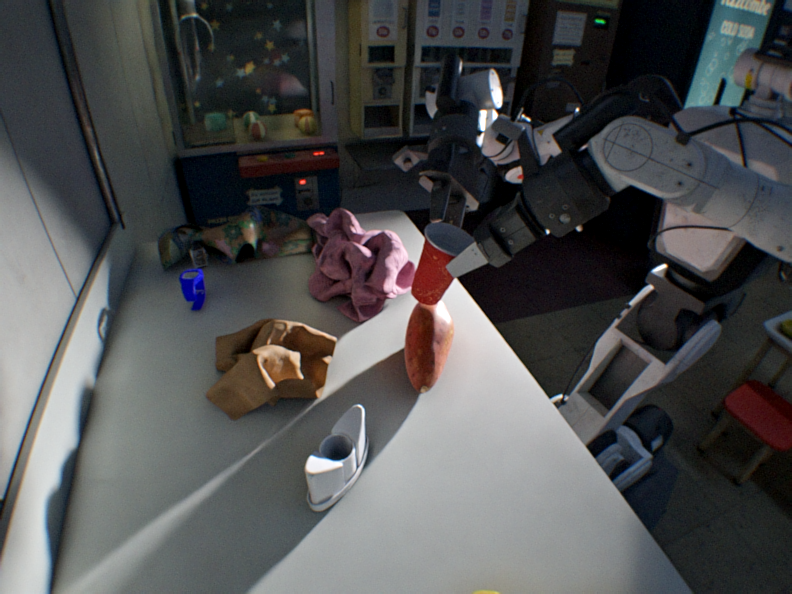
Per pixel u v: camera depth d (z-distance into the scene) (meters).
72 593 0.415
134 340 0.767
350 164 2.700
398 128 2.380
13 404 0.465
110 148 0.983
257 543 0.489
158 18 1.407
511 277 2.559
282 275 0.956
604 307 2.344
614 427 0.929
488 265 2.660
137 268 0.966
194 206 1.887
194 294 0.810
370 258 0.852
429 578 0.465
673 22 2.112
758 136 0.589
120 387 0.674
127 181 1.099
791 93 0.547
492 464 0.590
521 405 0.677
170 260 0.935
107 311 0.788
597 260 2.760
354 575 0.465
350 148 2.555
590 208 0.478
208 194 1.878
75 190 0.753
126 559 0.456
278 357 0.658
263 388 0.608
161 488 0.537
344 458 0.579
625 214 2.762
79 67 0.809
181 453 0.583
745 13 1.968
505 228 0.521
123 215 0.972
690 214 0.710
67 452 0.538
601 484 0.564
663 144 0.400
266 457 0.587
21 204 0.551
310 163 1.822
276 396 0.623
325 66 1.707
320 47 1.657
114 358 0.727
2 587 0.336
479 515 0.529
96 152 0.835
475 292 2.422
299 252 1.030
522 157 0.505
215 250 1.028
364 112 2.460
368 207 2.920
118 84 1.089
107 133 0.970
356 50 2.147
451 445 0.614
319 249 0.982
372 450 0.604
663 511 1.214
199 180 1.828
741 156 0.598
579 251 2.847
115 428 0.608
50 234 0.634
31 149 0.591
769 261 0.696
